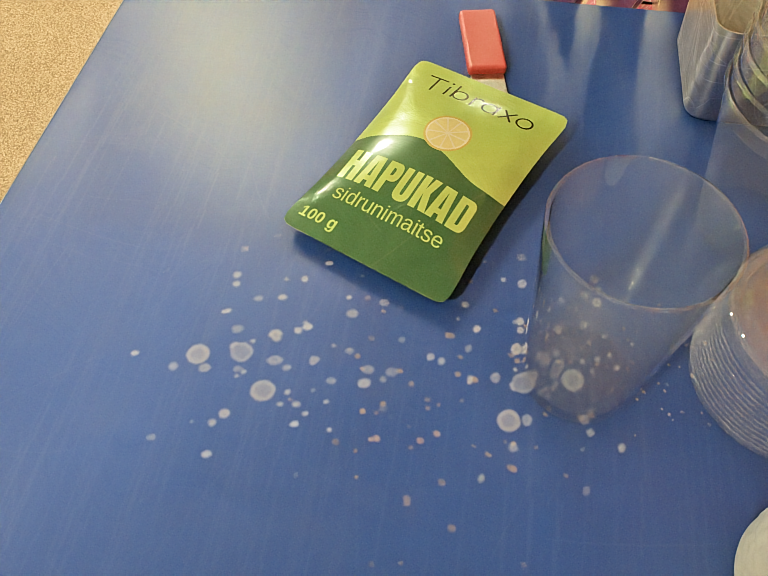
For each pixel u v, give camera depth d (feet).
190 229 1.436
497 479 1.144
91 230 1.437
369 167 1.422
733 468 1.150
